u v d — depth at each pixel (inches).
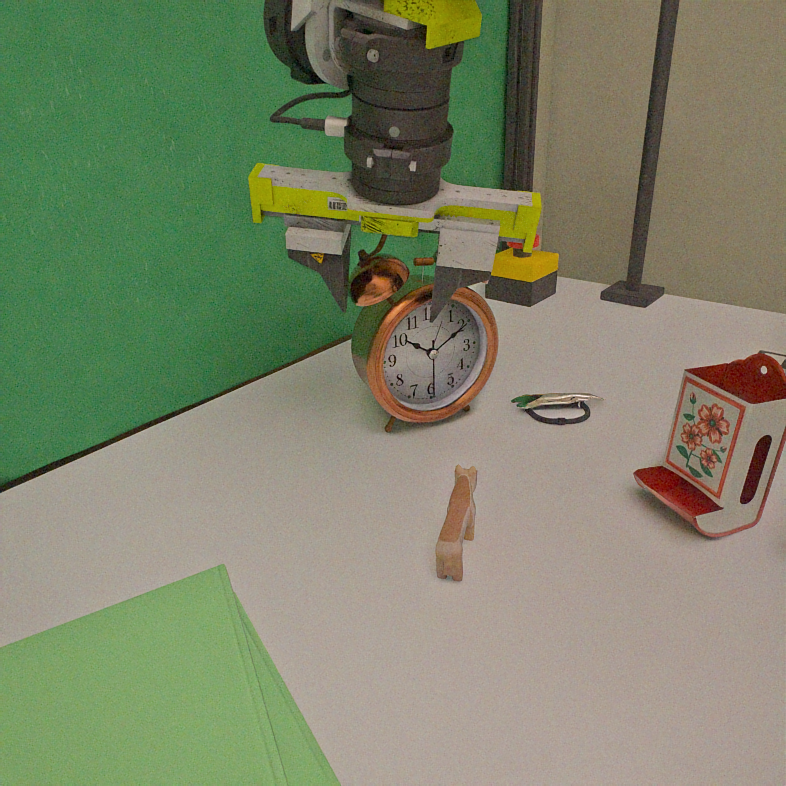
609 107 45.22
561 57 46.05
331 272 17.51
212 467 19.38
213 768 7.43
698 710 11.50
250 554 15.74
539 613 13.69
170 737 7.90
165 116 19.72
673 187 44.48
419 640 13.15
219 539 16.30
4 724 8.47
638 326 28.65
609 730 11.22
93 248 19.14
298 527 16.63
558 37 45.68
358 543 15.97
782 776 10.39
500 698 11.87
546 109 47.59
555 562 15.10
